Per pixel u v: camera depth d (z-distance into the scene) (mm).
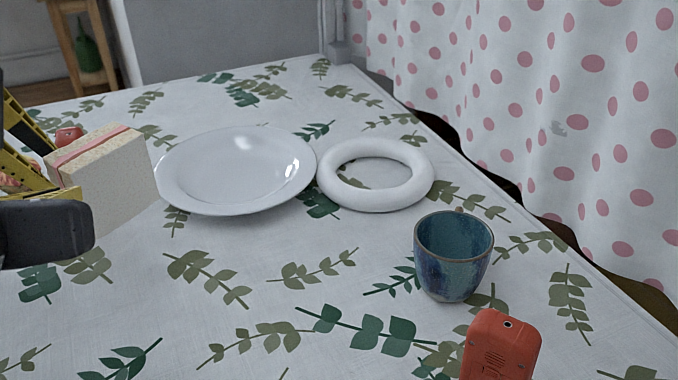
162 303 637
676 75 523
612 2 577
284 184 796
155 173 793
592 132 654
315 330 601
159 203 789
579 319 607
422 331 598
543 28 682
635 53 563
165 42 1611
